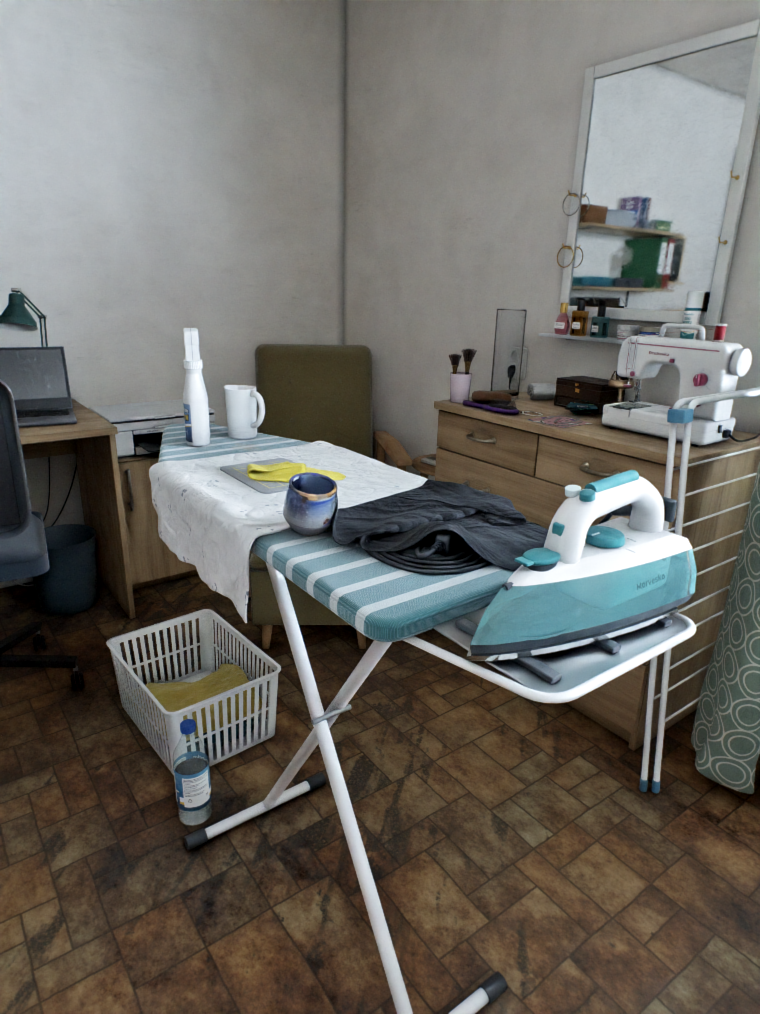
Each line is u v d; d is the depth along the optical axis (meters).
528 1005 1.157
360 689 2.049
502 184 2.372
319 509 0.816
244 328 3.050
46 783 1.636
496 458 2.009
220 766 1.708
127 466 2.441
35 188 2.414
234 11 2.646
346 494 1.018
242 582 0.868
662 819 1.574
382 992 1.173
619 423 1.773
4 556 1.735
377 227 2.995
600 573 0.626
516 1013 1.144
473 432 2.070
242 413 1.347
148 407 2.650
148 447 2.458
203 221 2.804
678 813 1.593
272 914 1.312
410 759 1.751
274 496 1.000
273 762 1.728
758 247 1.725
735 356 1.543
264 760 1.734
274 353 2.961
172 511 1.074
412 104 2.672
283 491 1.025
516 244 2.369
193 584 2.727
